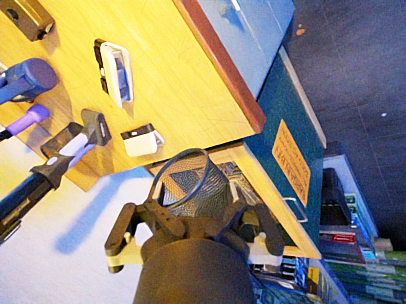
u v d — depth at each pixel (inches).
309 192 36.39
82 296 28.02
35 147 26.97
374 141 48.03
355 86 42.06
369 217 56.51
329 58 40.55
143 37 13.59
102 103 19.77
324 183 47.59
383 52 36.90
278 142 31.11
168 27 12.53
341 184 51.77
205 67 13.35
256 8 21.84
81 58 16.91
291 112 37.85
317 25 37.86
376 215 62.64
